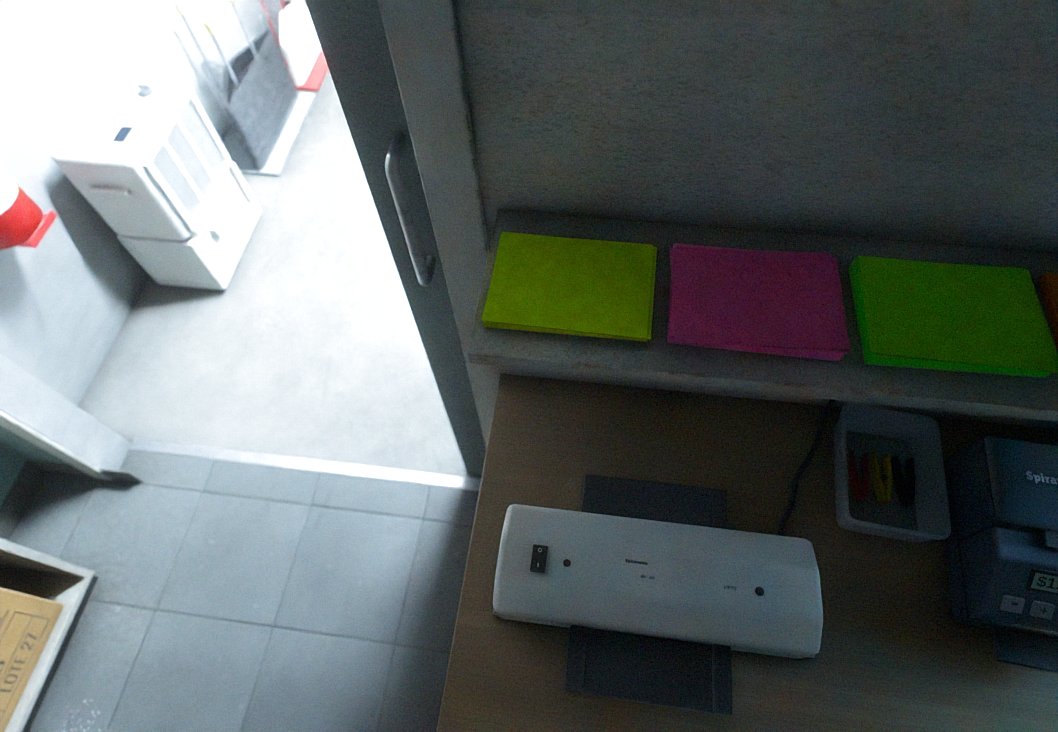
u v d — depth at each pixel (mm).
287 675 1502
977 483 722
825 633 730
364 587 1597
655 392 891
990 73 459
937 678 704
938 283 557
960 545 737
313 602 1583
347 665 1509
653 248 593
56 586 1524
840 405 865
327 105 2522
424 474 1740
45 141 1683
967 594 708
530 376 909
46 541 1678
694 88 500
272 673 1505
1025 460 704
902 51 454
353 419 1832
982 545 695
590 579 689
